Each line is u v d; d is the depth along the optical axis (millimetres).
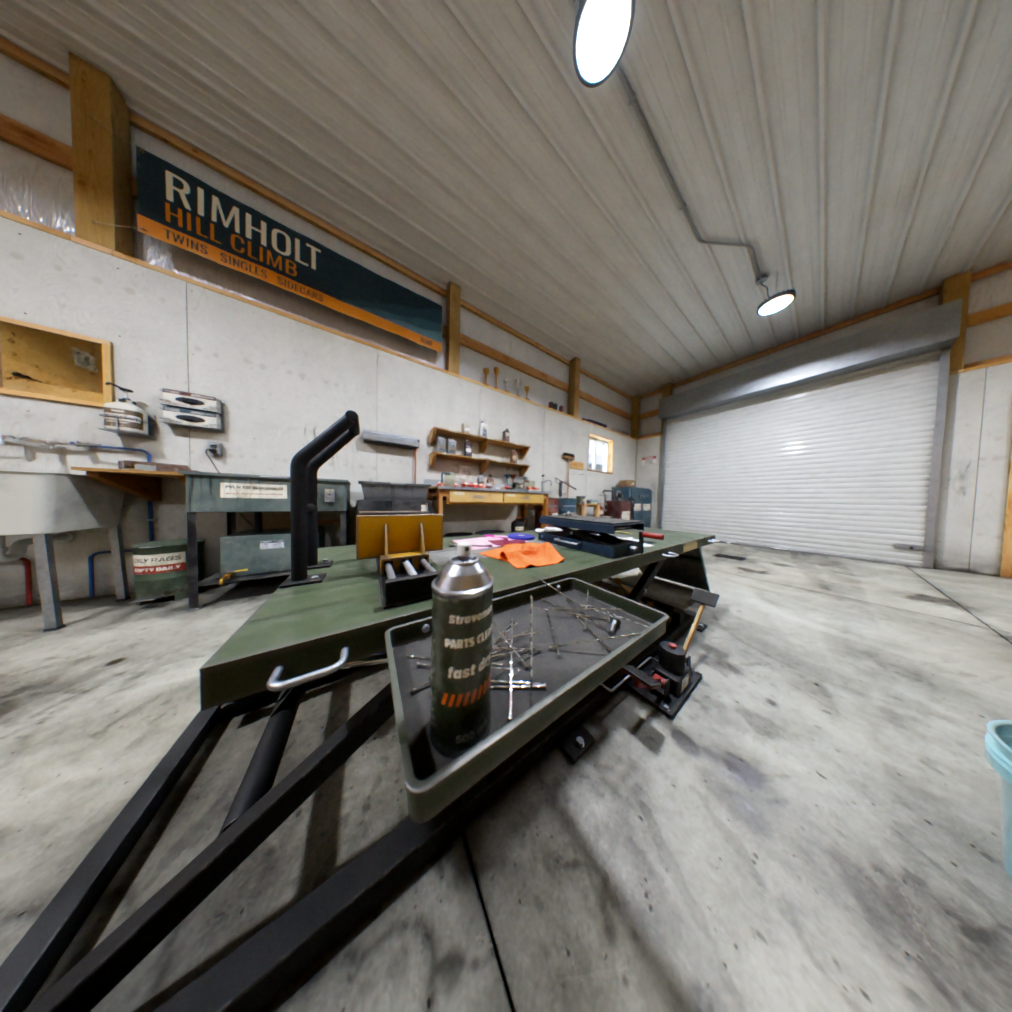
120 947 270
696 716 719
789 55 1294
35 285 1287
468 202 1956
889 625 1301
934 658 1022
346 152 1694
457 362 2768
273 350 1843
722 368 4211
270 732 472
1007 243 2182
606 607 498
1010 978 327
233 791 514
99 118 1387
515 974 322
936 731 687
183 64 1356
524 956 335
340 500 1683
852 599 1656
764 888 399
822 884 404
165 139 1605
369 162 1731
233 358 1722
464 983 316
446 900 380
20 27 1261
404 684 281
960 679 899
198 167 1700
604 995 310
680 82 1384
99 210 1399
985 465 2353
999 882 411
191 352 1608
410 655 333
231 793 511
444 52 1305
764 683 858
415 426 2498
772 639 1141
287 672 286
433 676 211
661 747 626
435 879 401
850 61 1308
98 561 1433
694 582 1766
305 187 1891
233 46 1302
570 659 332
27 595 1293
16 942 338
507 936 350
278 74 1385
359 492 2222
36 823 459
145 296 1493
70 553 1378
